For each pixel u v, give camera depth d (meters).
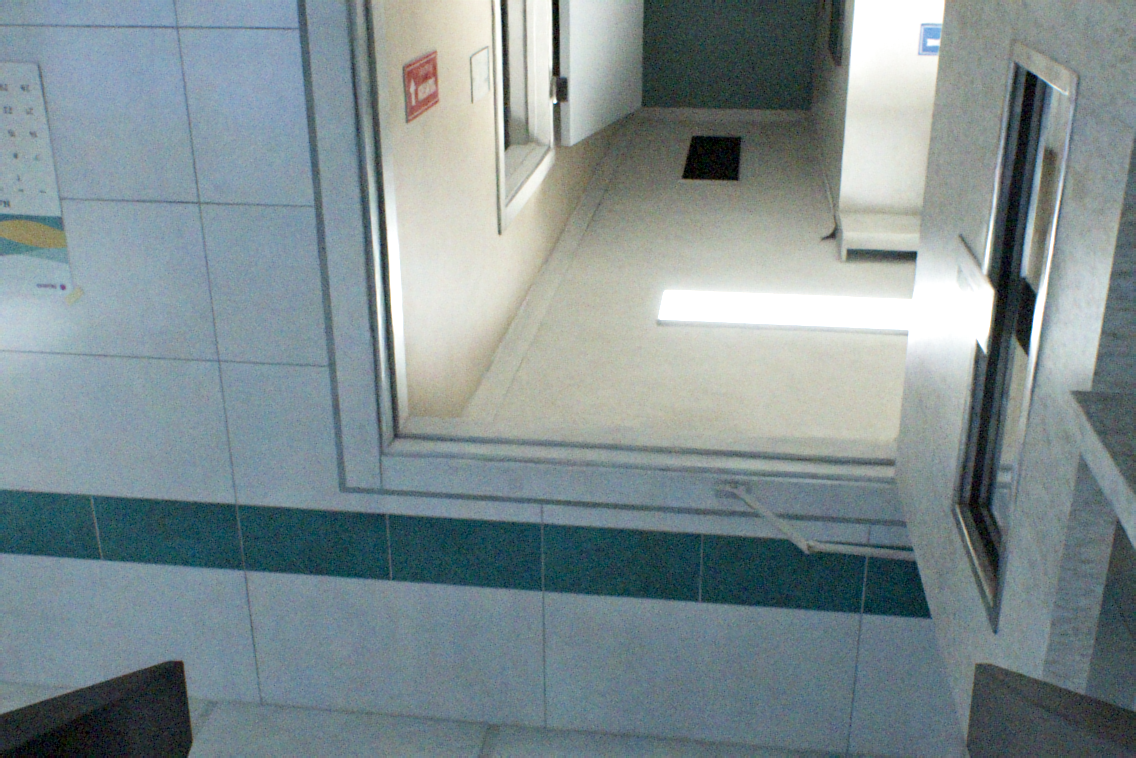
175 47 2.046
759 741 2.419
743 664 2.356
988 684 0.122
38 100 2.111
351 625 2.446
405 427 2.339
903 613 2.266
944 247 1.765
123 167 2.140
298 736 2.459
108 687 0.115
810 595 2.279
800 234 5.563
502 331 4.098
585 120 4.977
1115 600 1.502
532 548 2.321
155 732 0.119
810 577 2.264
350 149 2.058
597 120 5.119
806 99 8.117
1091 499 1.095
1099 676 1.547
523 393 3.852
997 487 2.146
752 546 2.256
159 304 2.232
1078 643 1.152
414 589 2.393
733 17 7.982
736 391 3.861
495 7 3.672
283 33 2.013
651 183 6.507
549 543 2.312
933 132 1.898
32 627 2.558
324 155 2.069
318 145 2.064
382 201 2.151
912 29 5.083
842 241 5.140
